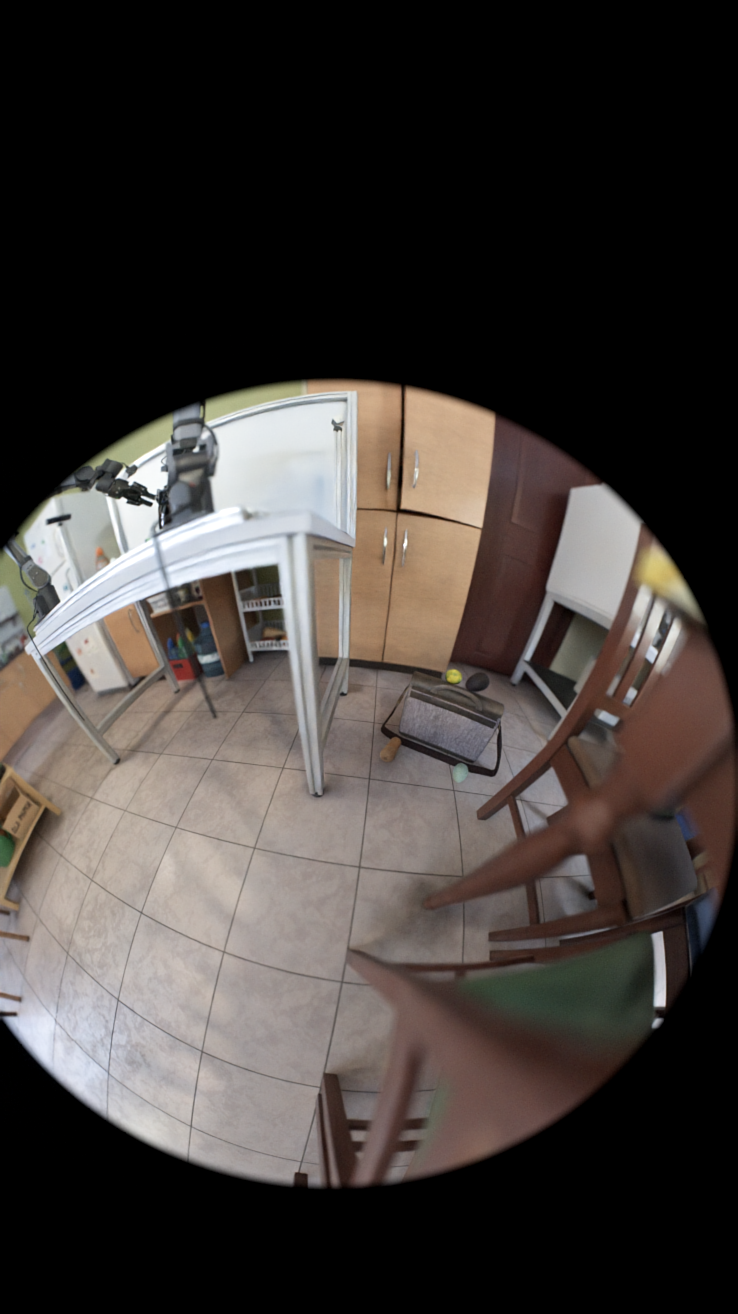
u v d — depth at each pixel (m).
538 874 0.209
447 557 0.696
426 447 0.258
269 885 0.619
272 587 1.254
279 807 0.774
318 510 0.496
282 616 1.437
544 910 0.517
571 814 0.157
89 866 0.593
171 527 0.180
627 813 0.100
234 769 0.875
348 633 0.882
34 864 0.539
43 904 0.448
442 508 0.490
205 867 0.642
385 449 0.317
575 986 0.099
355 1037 0.369
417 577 0.817
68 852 0.612
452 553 0.673
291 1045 0.353
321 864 0.659
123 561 0.215
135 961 0.434
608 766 0.270
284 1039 0.362
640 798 0.084
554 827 0.187
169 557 0.224
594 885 0.233
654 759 0.068
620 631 0.161
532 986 0.116
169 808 0.766
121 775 0.868
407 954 0.500
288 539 0.226
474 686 0.712
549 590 0.751
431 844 0.688
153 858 0.645
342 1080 0.289
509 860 0.250
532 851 0.212
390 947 0.515
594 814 0.132
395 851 0.679
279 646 1.385
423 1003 0.111
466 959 0.473
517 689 1.338
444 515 0.516
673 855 0.140
